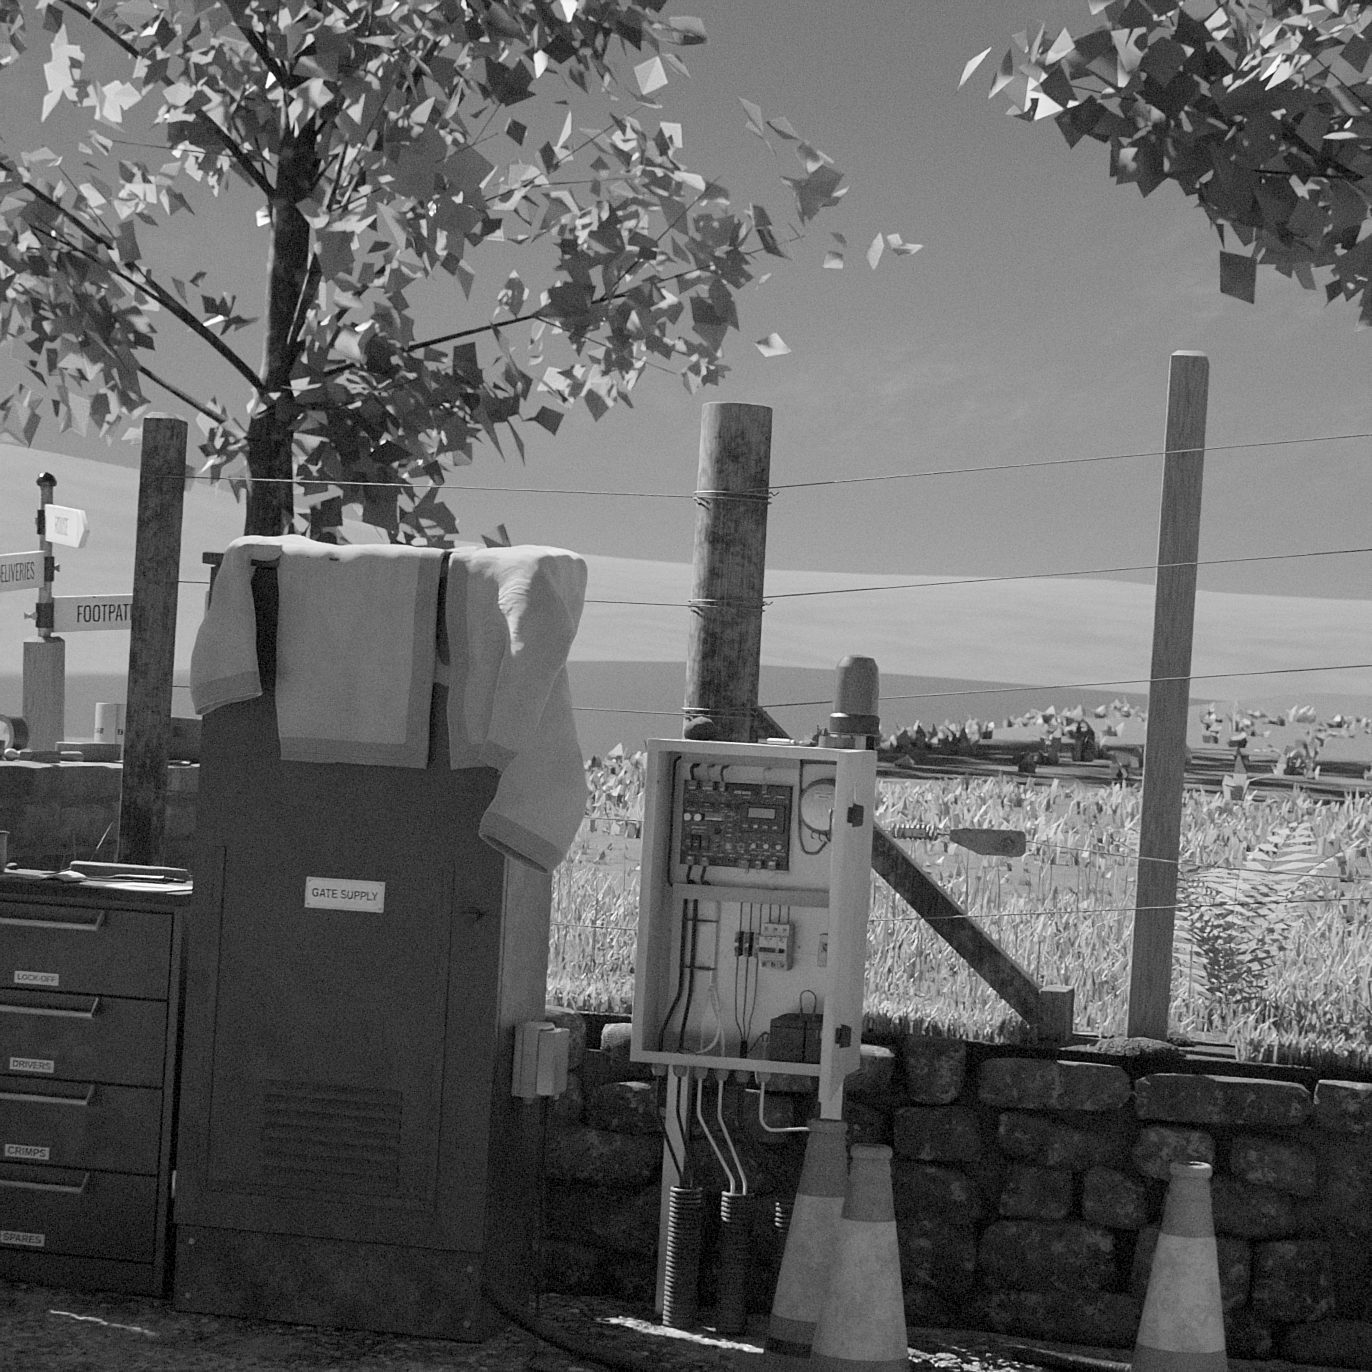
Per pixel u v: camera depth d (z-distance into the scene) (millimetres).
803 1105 6388
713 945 6216
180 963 6145
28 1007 6179
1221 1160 6196
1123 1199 6196
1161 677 6501
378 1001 5921
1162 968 6415
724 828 6215
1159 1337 5279
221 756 6004
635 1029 6089
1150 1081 6183
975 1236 6255
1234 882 6689
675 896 6212
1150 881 6446
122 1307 6033
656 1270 6387
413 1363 5674
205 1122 5988
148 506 6906
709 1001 6232
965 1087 6319
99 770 8068
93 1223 6171
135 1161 6155
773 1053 6043
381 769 5931
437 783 5906
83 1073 6184
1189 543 6528
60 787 7844
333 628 5939
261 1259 5985
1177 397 6577
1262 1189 6141
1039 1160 6231
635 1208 6424
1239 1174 6137
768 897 6170
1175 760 6470
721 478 6627
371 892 5927
